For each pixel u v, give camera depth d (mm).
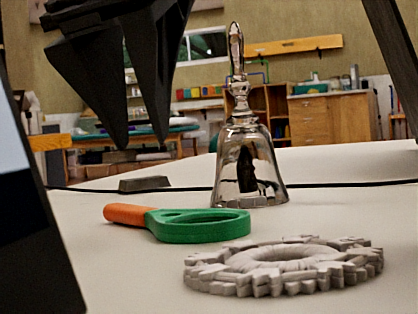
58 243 228
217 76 16359
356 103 8096
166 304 311
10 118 224
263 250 366
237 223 453
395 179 681
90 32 439
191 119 9967
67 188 817
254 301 303
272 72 8970
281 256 365
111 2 426
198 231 447
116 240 486
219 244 439
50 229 226
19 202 212
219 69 16327
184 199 681
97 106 463
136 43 434
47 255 219
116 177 1005
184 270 353
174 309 302
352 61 8615
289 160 1023
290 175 812
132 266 397
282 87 8913
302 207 559
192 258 359
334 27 8649
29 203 218
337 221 480
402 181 631
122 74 495
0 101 221
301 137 8354
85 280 372
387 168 788
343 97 8140
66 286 224
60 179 6609
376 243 396
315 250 354
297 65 8852
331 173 792
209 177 879
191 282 332
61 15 439
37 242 216
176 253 423
